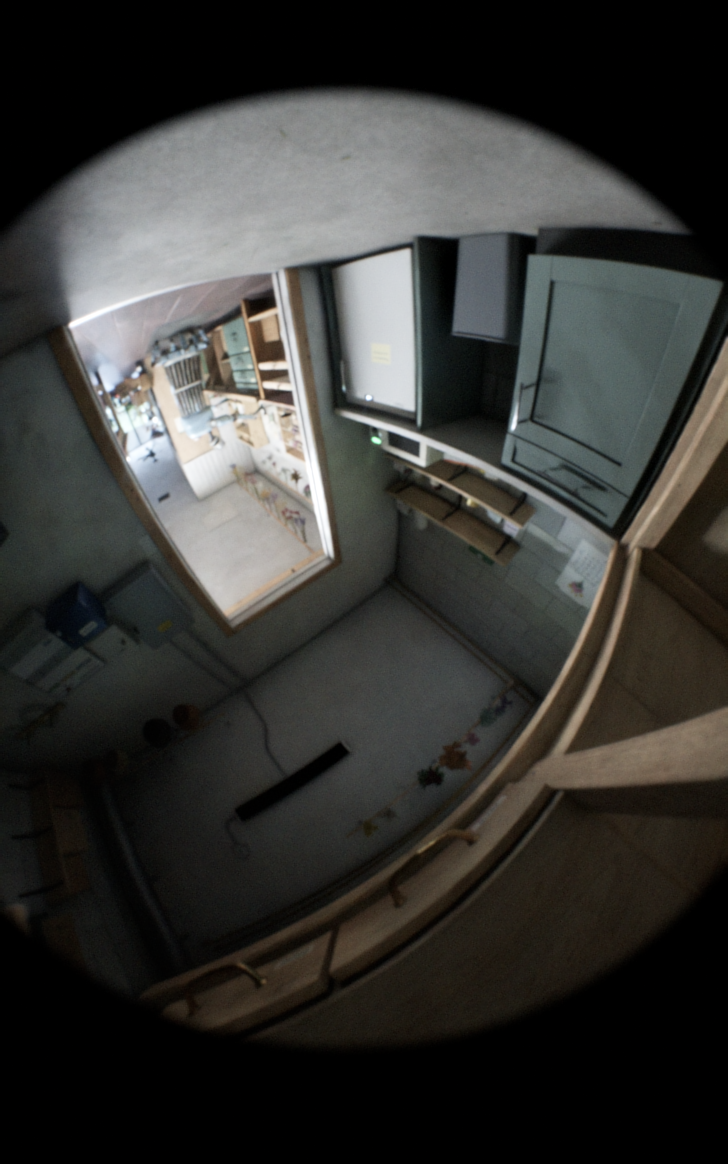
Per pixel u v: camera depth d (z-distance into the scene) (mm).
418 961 95
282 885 1243
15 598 745
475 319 633
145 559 1249
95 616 1021
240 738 2176
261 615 2115
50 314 307
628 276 199
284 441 3174
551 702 377
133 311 660
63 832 858
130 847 1160
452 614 2709
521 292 486
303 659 2692
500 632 2215
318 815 1691
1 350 283
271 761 2031
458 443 1039
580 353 426
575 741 277
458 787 1723
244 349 1679
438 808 1562
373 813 1675
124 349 1359
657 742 113
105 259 237
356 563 2572
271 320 1336
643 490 486
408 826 1561
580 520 706
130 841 1213
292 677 2573
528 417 688
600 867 115
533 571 1623
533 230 289
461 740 1767
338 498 1958
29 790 945
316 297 945
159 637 1457
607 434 501
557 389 553
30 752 1029
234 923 957
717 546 307
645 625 424
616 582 520
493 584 2022
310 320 1026
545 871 135
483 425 1188
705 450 244
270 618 2230
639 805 102
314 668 2621
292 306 914
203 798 1756
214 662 2070
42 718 1043
